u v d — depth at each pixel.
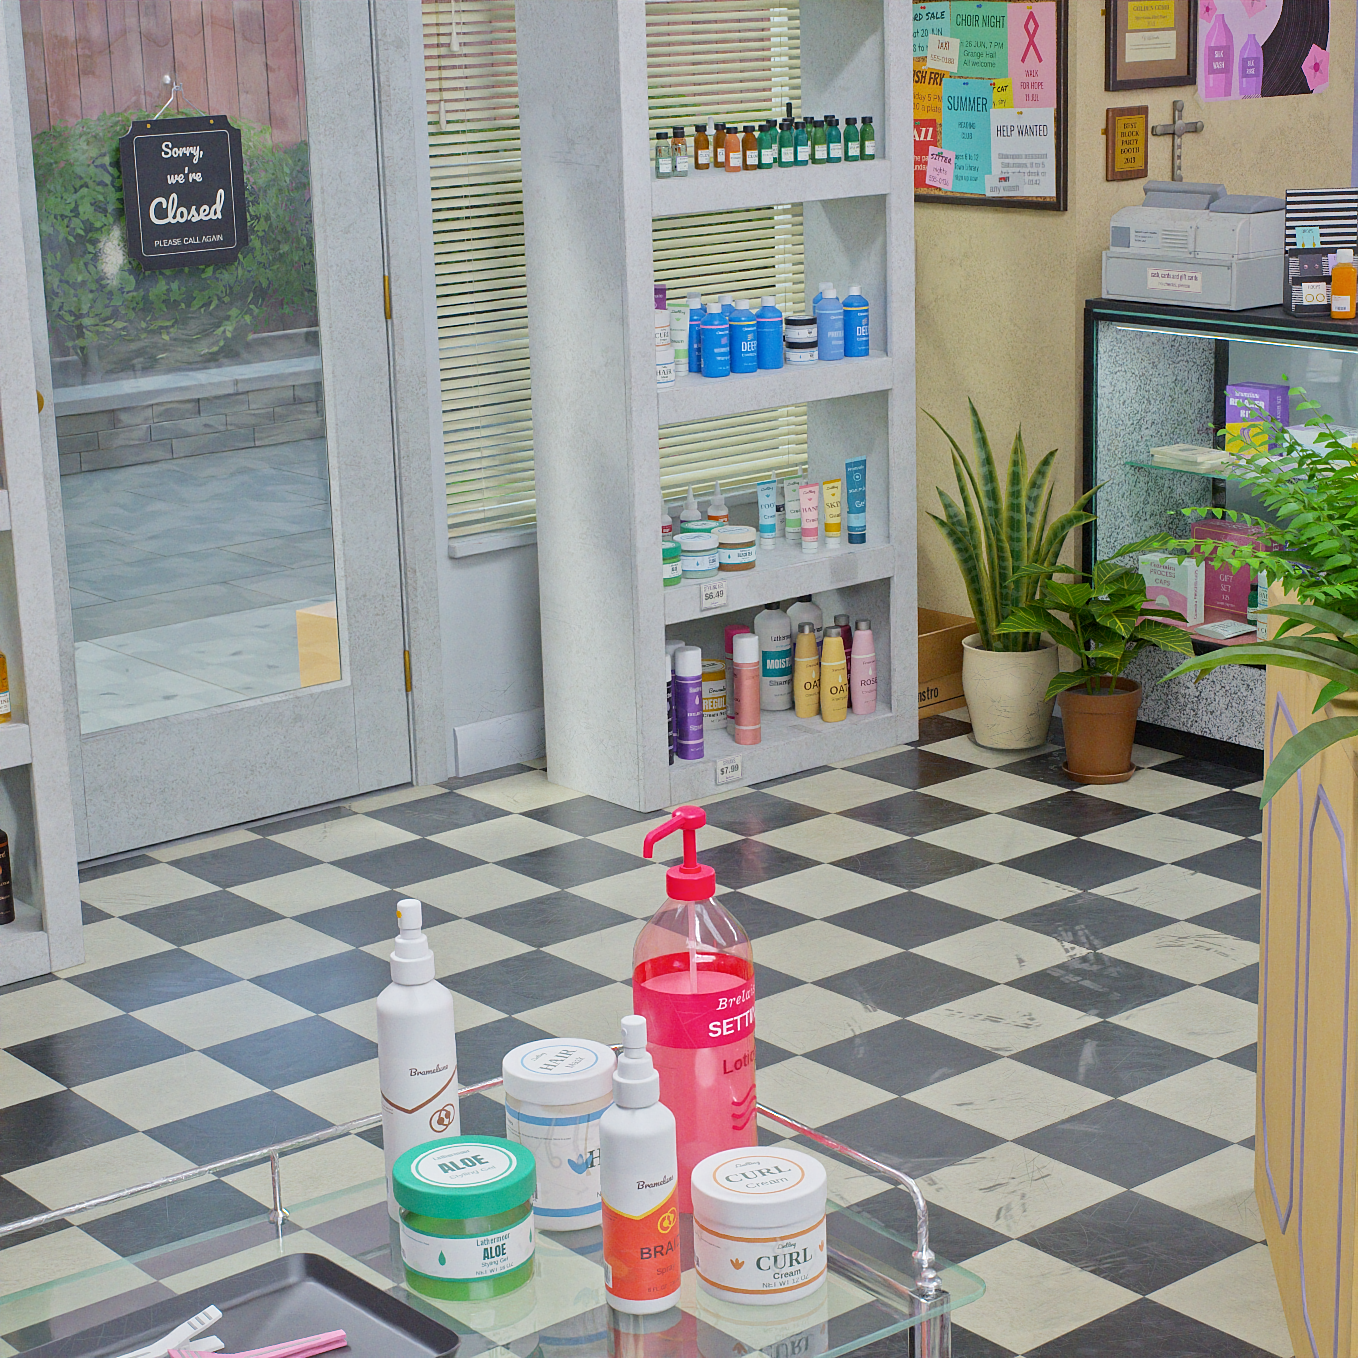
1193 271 5.872
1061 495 6.406
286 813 5.931
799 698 6.275
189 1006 4.846
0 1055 4.650
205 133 5.515
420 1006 1.943
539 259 5.807
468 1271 1.858
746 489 6.594
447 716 6.146
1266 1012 3.834
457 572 6.096
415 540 5.989
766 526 6.185
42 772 4.949
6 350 4.766
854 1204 3.999
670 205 5.634
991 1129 4.240
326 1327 1.834
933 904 5.255
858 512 6.211
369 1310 1.850
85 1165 4.208
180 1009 4.833
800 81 6.536
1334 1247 3.154
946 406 6.641
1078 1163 4.112
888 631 6.346
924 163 6.536
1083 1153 4.146
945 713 6.580
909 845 5.609
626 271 5.593
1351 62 6.741
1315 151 6.713
